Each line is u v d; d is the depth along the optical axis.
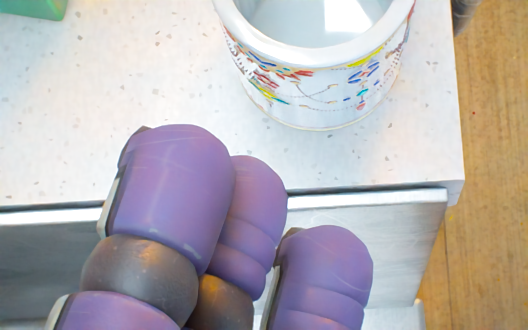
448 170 0.325
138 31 0.339
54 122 0.335
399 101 0.331
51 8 0.331
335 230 0.188
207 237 0.159
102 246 0.156
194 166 0.159
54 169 0.332
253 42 0.275
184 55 0.337
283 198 0.180
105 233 0.159
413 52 0.333
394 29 0.274
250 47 0.275
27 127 0.335
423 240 0.372
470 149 1.220
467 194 1.210
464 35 1.247
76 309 0.151
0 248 0.357
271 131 0.331
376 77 0.298
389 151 0.328
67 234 0.343
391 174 0.326
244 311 0.173
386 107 0.330
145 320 0.149
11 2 0.332
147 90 0.335
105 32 0.340
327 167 0.327
